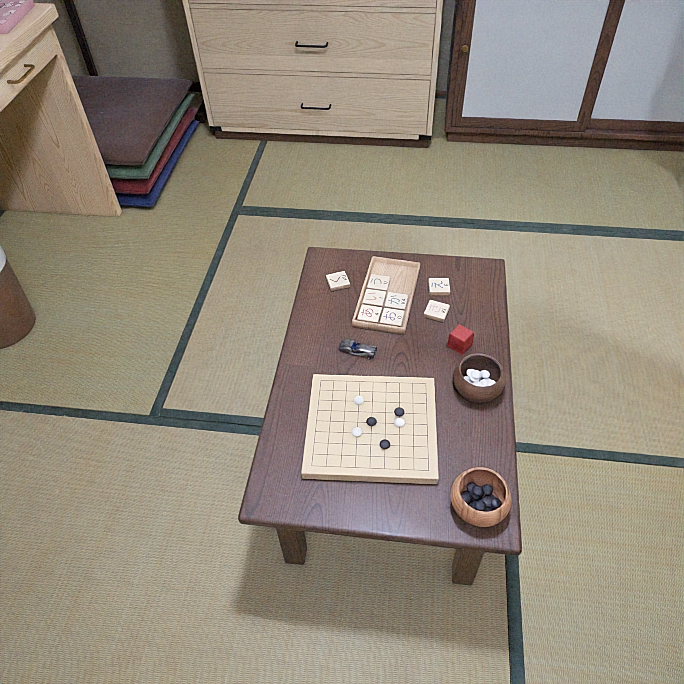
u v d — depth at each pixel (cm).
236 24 217.1
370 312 138.7
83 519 145.1
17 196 220.9
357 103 233.5
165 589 133.7
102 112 227.8
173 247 209.8
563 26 209.0
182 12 260.9
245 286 195.9
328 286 147.4
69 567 137.6
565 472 149.3
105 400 167.9
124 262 205.4
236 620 129.0
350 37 215.3
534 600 129.8
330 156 243.7
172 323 186.2
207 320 186.6
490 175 231.9
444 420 121.3
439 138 250.0
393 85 226.3
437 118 260.4
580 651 123.1
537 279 194.0
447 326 137.7
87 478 152.2
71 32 263.4
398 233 211.0
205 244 210.3
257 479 114.0
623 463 150.4
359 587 132.7
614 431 156.5
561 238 206.6
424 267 150.8
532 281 193.4
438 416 121.9
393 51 217.0
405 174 234.0
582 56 215.5
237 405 165.4
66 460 155.8
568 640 124.5
